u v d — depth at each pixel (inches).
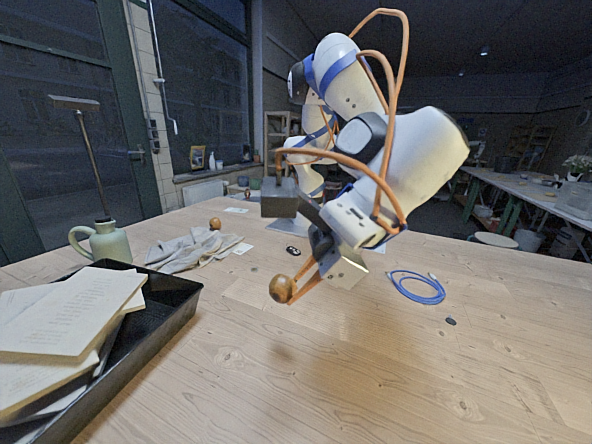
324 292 24.36
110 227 25.51
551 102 250.63
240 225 40.54
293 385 15.26
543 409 14.54
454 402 14.70
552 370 17.08
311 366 16.56
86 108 28.84
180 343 17.86
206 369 16.02
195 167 104.50
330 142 34.05
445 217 152.20
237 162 139.27
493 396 15.15
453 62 247.68
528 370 17.00
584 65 214.28
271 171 168.63
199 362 16.48
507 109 285.42
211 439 12.42
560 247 85.05
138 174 77.34
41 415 11.96
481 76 284.67
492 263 31.73
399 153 10.46
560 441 13.01
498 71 271.92
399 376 16.15
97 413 13.12
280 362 16.74
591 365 17.61
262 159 154.11
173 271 26.05
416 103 319.64
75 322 14.54
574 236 74.16
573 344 19.40
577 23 157.23
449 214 158.71
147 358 15.90
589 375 16.83
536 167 250.17
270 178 12.46
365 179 11.81
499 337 19.75
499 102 286.14
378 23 162.06
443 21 162.78
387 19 163.58
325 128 31.50
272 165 154.78
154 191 83.91
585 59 214.51
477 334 19.96
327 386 15.29
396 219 11.28
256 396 14.53
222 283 25.05
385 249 34.29
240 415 13.52
